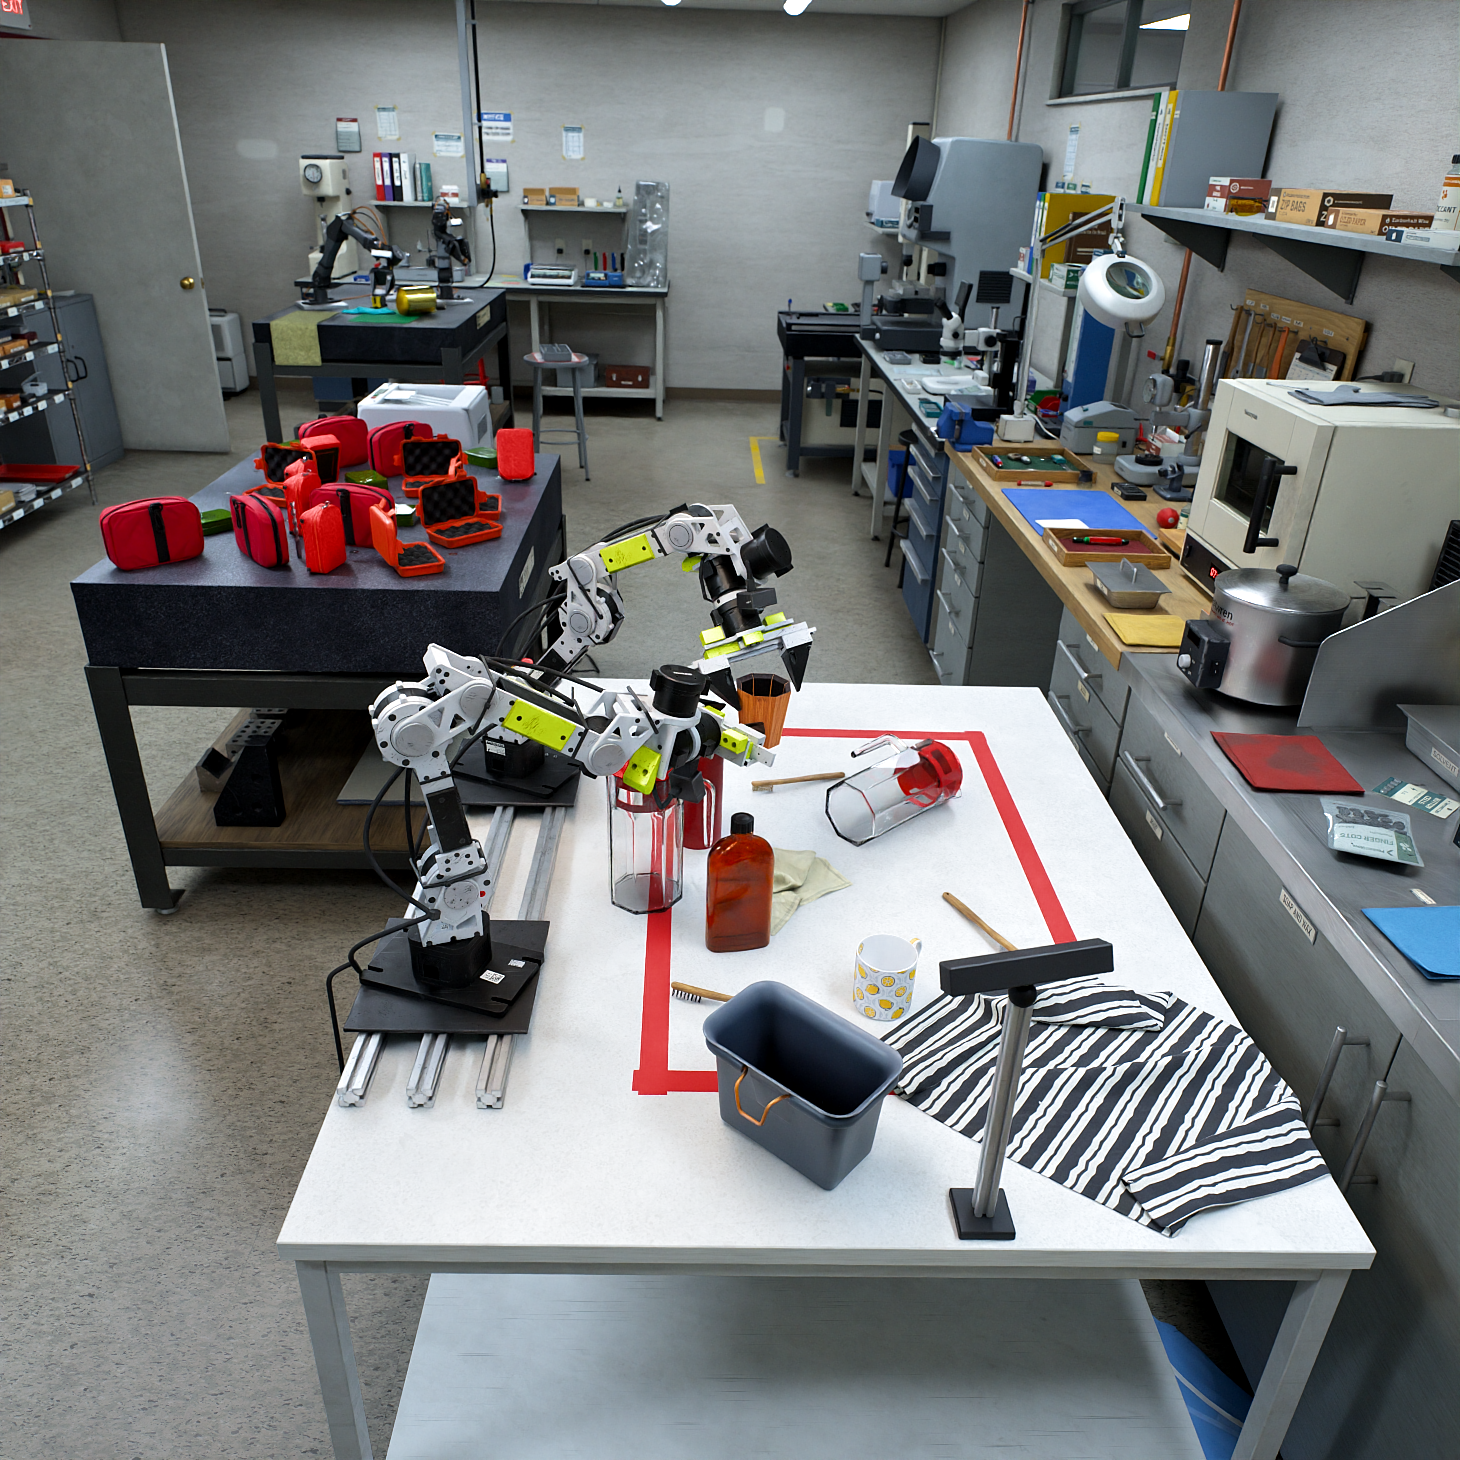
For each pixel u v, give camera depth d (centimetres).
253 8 748.1
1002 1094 115.3
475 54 577.6
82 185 622.5
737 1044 134.8
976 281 544.3
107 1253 200.5
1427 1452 132.6
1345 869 157.0
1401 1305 137.8
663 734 145.4
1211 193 315.4
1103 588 248.7
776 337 847.6
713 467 693.8
